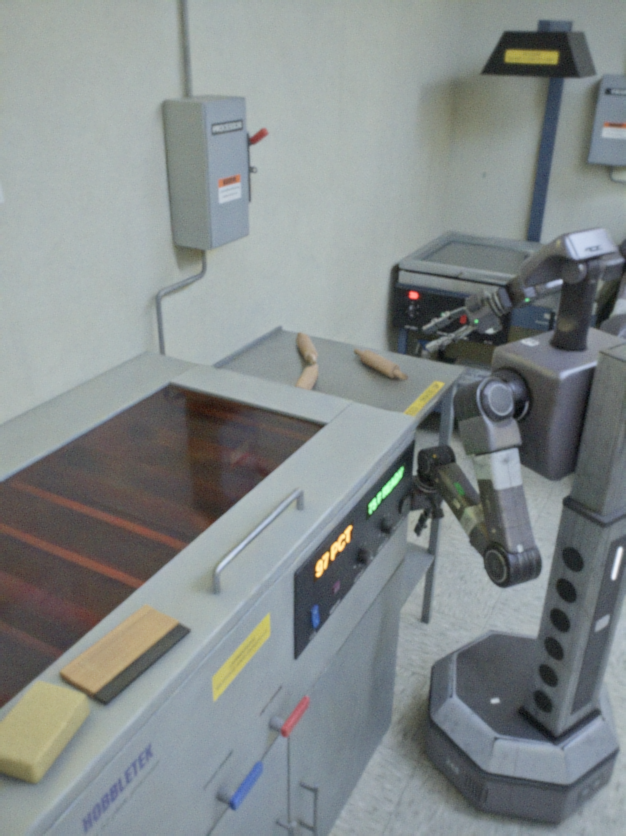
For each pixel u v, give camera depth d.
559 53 2.885
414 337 3.945
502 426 1.529
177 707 1.041
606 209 3.523
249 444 1.891
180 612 1.123
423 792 2.035
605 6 3.207
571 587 1.698
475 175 3.748
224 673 1.142
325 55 2.505
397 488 1.671
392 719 2.249
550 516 3.197
